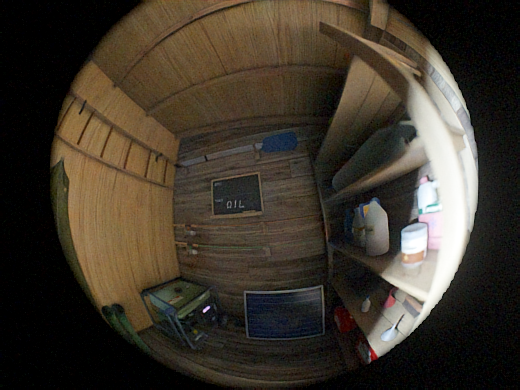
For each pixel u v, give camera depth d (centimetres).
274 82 91.8
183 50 52.2
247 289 100.3
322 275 93.3
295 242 108.3
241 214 116.3
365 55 17.7
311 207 114.6
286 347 38.7
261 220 119.2
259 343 46.3
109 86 38.8
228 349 35.6
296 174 125.6
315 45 53.4
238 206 125.7
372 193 83.6
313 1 19.9
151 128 111.9
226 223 123.8
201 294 71.2
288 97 107.5
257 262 108.2
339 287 65.1
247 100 113.3
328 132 67.8
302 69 70.7
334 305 78.0
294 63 71.8
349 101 43.8
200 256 117.6
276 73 75.4
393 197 57.5
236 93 104.1
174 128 147.8
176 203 140.9
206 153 151.8
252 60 71.2
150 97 86.9
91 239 26.3
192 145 160.7
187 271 113.8
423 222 21.4
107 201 52.8
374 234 40.8
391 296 24.9
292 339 48.0
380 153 33.2
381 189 71.1
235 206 126.2
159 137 126.4
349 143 80.8
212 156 137.0
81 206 24.3
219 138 154.4
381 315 18.5
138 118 89.9
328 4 18.9
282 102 114.5
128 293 35.9
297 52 62.0
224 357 24.9
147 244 85.7
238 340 49.3
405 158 19.6
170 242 118.6
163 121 129.7
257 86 96.7
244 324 72.1
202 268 113.3
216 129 145.0
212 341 42.3
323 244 102.9
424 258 13.0
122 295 28.4
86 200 30.6
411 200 40.5
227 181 135.1
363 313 27.9
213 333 54.2
